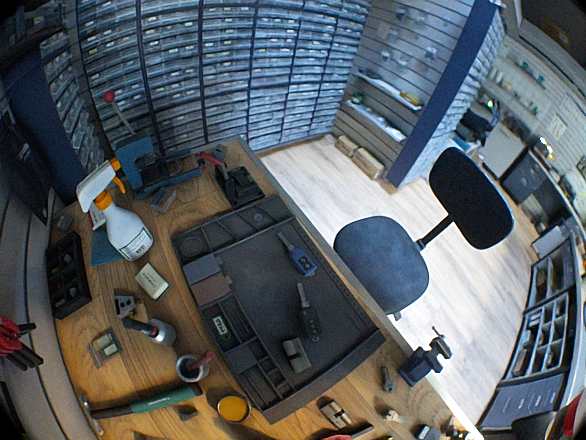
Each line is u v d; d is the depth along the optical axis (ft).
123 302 1.042
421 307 4.194
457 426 0.805
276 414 0.886
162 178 1.597
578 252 2.967
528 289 4.953
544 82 4.611
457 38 2.752
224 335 1.114
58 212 1.248
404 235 3.089
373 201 5.847
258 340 1.146
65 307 0.797
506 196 8.393
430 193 6.655
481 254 5.489
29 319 0.475
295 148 6.606
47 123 0.881
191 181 1.761
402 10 3.167
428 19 2.976
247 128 4.810
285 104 4.896
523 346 3.264
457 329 3.922
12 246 0.516
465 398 2.808
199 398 0.862
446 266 4.977
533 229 7.452
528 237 6.849
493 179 9.018
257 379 1.002
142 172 1.616
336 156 6.738
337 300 1.379
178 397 0.794
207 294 1.202
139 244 1.212
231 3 2.306
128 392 0.733
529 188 7.064
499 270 5.236
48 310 0.729
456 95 3.279
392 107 5.108
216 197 1.710
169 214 1.533
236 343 1.109
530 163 6.605
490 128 4.511
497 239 1.873
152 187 1.560
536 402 1.177
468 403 2.709
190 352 1.019
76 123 1.380
